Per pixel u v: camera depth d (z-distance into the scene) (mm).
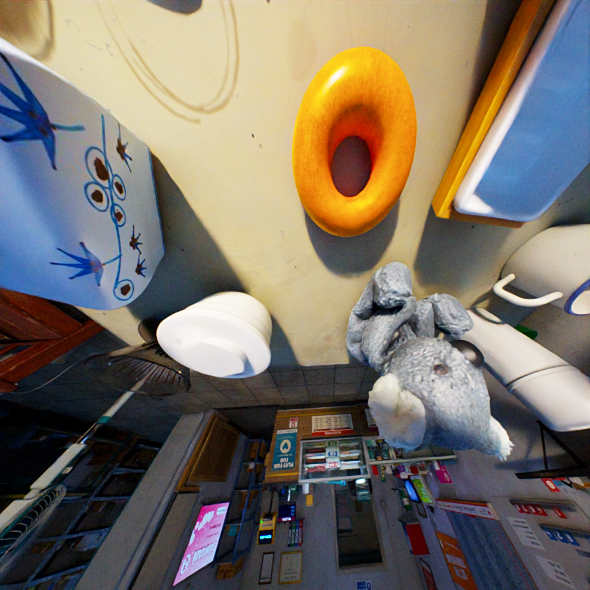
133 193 111
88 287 103
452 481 1993
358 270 206
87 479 2724
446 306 211
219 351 152
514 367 190
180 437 2146
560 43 92
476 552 1701
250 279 206
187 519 1769
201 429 2151
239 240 173
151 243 144
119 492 3122
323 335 290
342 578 2837
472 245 192
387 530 3238
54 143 69
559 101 107
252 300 192
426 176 145
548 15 80
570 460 1017
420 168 142
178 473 1804
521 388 183
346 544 5072
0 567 676
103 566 1389
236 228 165
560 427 157
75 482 2594
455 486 1950
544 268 173
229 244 176
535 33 83
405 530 2777
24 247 79
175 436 2156
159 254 161
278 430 2122
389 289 159
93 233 92
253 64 103
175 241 170
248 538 3152
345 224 139
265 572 2895
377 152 116
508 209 128
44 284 92
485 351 221
